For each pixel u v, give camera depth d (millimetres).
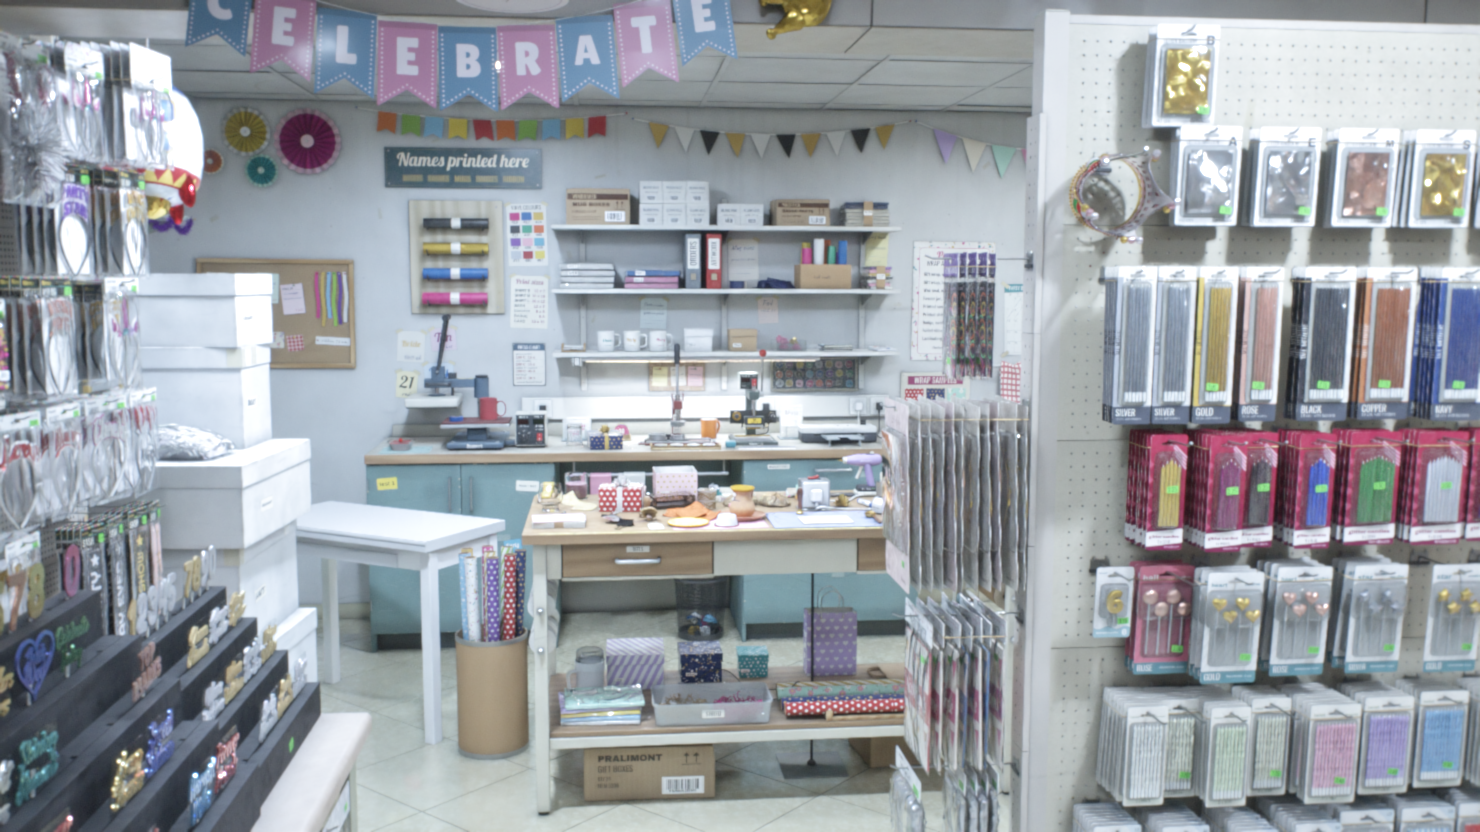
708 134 6114
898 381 6363
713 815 3921
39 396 2969
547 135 6027
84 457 2825
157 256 5904
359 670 5361
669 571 3875
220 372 3455
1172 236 2329
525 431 5701
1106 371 2280
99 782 1484
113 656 1657
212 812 1627
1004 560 2356
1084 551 2377
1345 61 2329
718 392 6268
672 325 6206
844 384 6328
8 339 2602
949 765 2425
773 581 5757
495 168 6021
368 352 6059
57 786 1390
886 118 6212
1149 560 2366
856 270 6278
